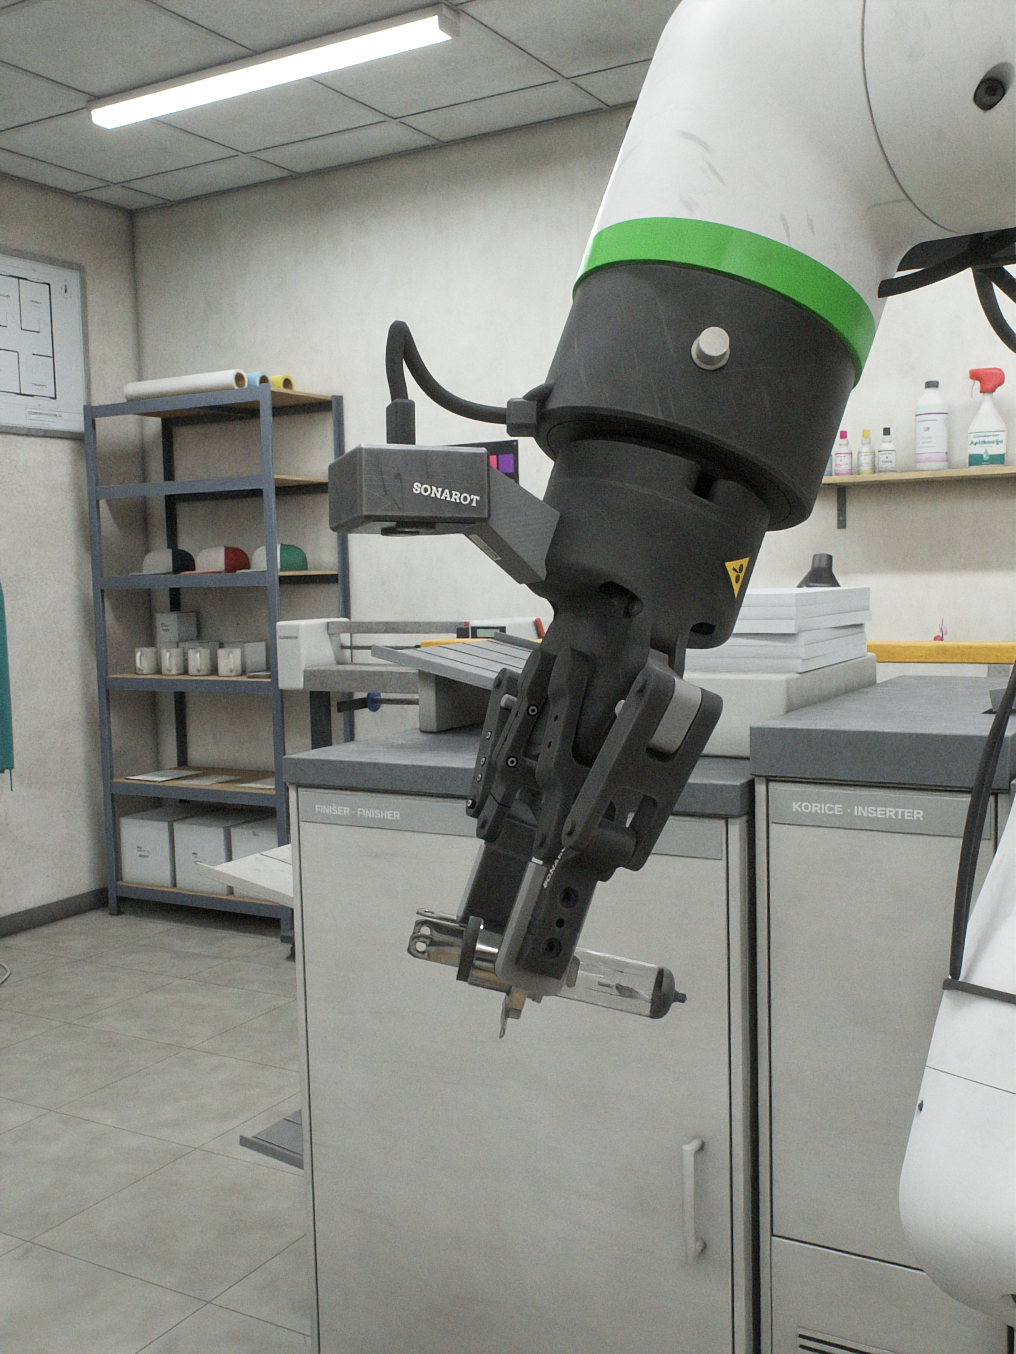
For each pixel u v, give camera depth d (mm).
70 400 4857
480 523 415
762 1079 1448
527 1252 1597
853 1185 1406
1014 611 3625
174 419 5073
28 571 4718
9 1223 2574
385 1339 1718
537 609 4366
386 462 400
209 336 4965
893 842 1354
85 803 4964
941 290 3649
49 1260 2430
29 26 3372
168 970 4202
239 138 4279
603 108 4073
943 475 3524
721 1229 1466
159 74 3717
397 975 1659
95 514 4777
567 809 411
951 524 3689
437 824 1608
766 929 1431
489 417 443
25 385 4683
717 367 408
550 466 4297
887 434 3665
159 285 5067
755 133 417
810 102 406
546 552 429
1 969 4260
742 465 420
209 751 5142
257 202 4800
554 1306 1584
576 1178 1553
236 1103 3129
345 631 4318
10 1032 3663
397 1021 1665
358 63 3675
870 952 1376
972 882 722
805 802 1396
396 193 4501
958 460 3665
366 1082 1698
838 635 1723
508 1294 1616
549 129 4197
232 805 5106
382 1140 1693
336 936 1702
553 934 407
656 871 1468
